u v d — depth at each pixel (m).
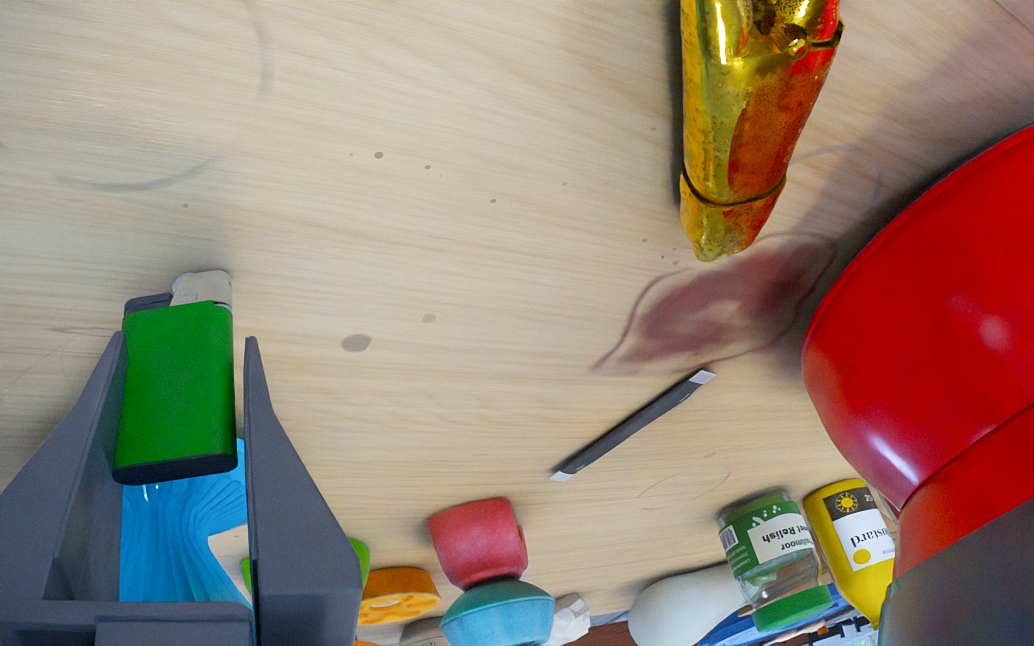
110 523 0.164
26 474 0.134
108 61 0.142
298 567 0.137
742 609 0.791
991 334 0.214
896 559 0.266
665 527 0.552
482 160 0.196
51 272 0.187
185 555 0.247
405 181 0.195
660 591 0.686
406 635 0.615
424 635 0.607
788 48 0.158
